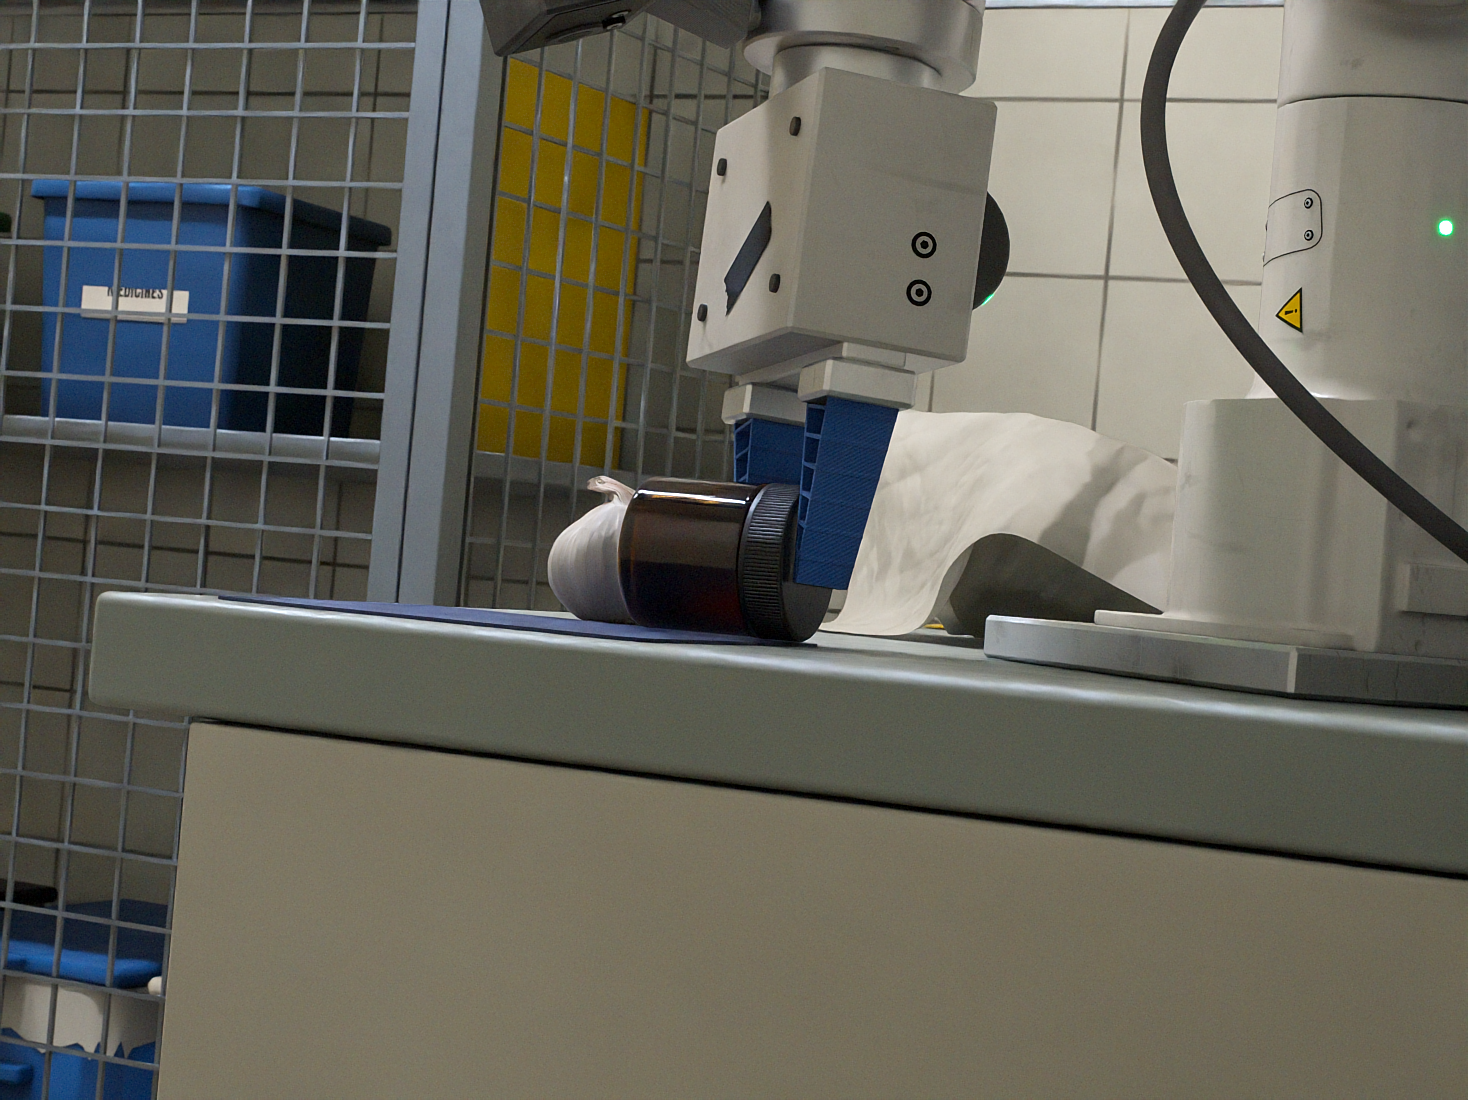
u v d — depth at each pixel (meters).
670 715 0.802
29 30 2.982
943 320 0.905
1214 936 0.732
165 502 2.879
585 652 0.815
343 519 2.786
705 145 2.632
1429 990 0.707
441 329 2.044
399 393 2.059
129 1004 2.362
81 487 2.926
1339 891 0.718
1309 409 0.818
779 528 0.911
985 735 0.761
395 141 2.779
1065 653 0.945
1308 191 0.929
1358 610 0.867
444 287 2.044
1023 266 2.492
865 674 0.778
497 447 2.357
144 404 2.392
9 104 2.989
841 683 0.780
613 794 0.809
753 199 0.944
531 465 2.201
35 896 2.786
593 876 0.810
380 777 0.843
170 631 0.878
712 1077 0.791
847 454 0.905
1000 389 2.496
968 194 0.909
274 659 0.861
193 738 0.872
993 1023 0.756
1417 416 0.863
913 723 0.770
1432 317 0.913
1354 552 0.871
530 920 0.819
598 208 2.226
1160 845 0.739
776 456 0.972
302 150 2.826
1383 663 0.847
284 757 0.858
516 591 2.698
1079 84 2.477
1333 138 0.923
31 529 2.952
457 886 0.830
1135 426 2.441
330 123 2.813
